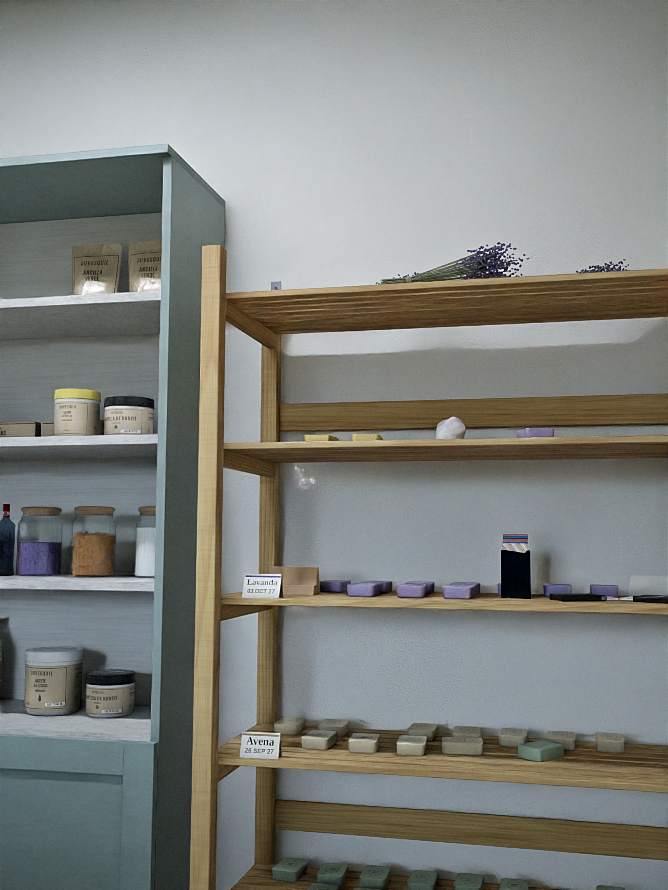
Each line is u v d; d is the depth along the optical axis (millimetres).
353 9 2197
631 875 1901
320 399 2132
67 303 1943
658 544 1944
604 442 1620
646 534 1951
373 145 2157
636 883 1898
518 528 2009
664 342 1977
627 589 1950
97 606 2184
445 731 2006
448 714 2008
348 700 2057
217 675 1720
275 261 2185
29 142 2357
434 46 2145
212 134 2248
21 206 2204
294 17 2228
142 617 2157
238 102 2241
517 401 2006
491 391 2048
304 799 2060
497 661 1995
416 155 2132
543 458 1928
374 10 2185
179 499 1915
